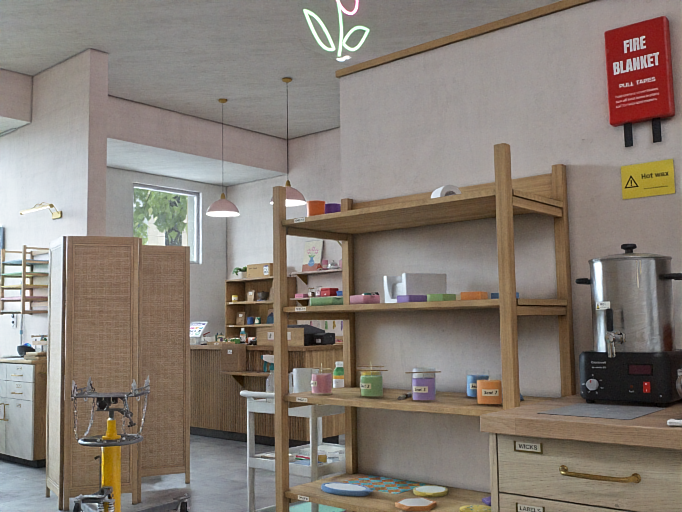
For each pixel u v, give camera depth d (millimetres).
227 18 5793
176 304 5265
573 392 2193
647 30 2088
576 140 2254
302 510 2989
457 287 2504
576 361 2214
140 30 5992
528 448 1678
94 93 6345
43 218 6711
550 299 2119
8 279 7107
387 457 2654
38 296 6434
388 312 2690
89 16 5695
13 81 6872
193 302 9838
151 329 5181
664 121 2083
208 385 7298
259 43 6327
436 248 2569
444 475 2493
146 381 4097
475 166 2484
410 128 2672
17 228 7043
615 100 2139
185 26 5932
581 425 1560
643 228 2106
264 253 9836
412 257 2634
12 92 6858
